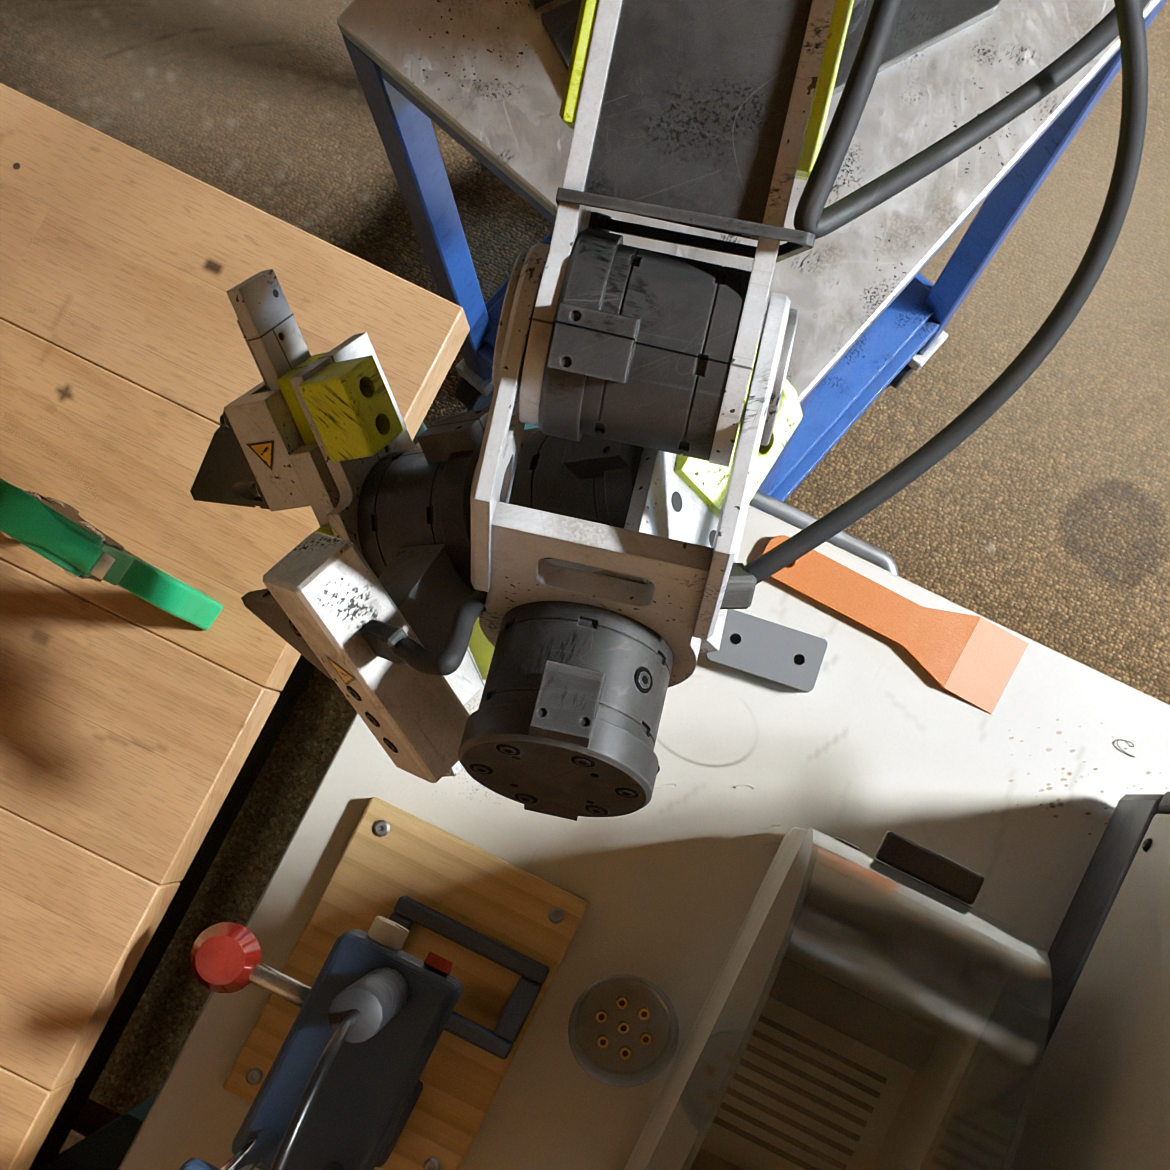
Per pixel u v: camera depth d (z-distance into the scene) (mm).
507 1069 987
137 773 866
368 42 959
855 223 946
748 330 523
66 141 901
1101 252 555
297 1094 825
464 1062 986
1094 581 1777
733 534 527
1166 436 1792
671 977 1001
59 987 856
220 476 703
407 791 1014
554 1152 992
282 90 1837
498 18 960
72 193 898
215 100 1837
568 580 576
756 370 527
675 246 946
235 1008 1002
